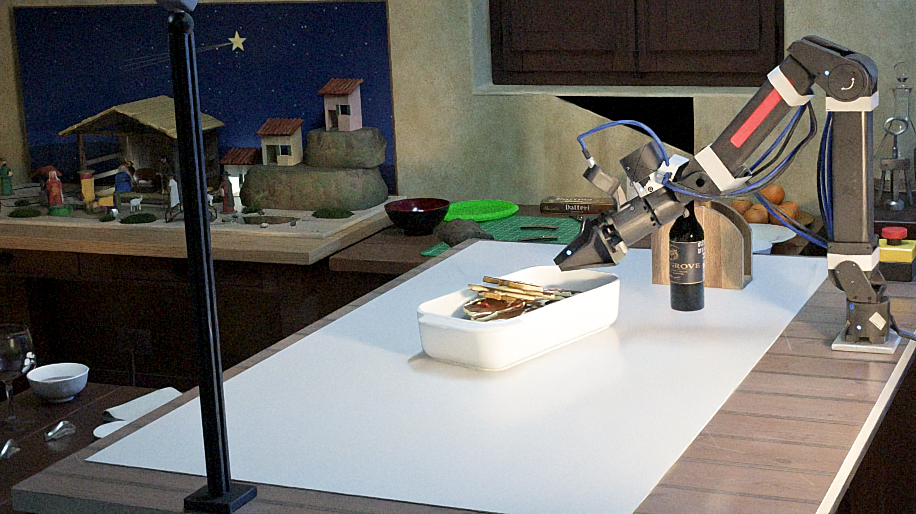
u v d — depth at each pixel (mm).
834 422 1917
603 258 2277
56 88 4558
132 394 2595
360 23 4137
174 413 2059
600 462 1816
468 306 2293
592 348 2261
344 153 4080
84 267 3996
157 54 4399
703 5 3905
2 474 2255
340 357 2274
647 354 2220
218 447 1728
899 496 3438
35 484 1834
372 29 4128
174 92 1645
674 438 1883
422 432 1944
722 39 3898
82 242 3903
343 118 4101
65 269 4020
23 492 1818
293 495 1765
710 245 2545
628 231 2278
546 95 4019
